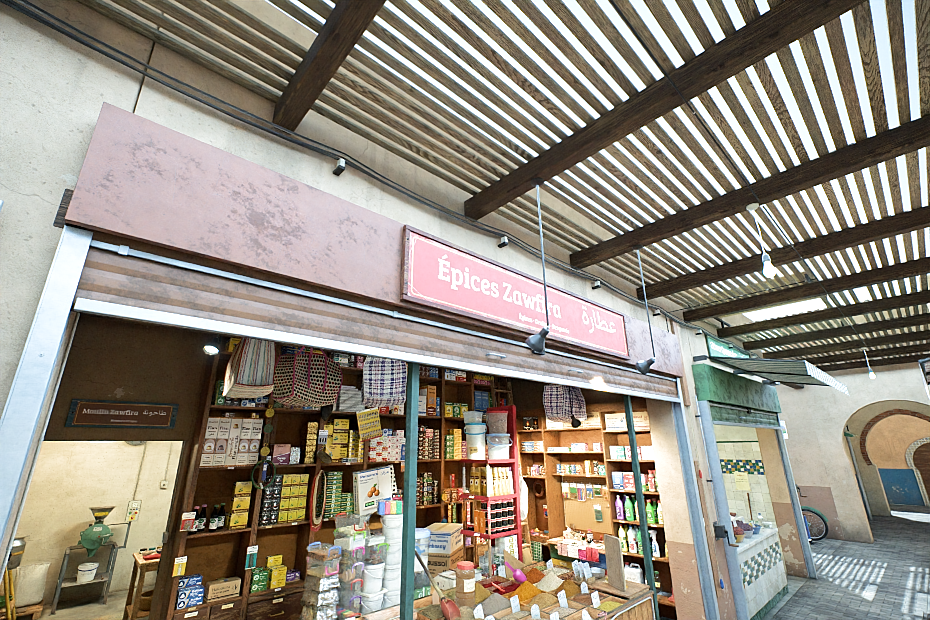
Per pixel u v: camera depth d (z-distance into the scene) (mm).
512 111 2156
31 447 1261
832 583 6244
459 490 5304
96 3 1615
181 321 1506
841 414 9403
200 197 1608
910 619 4947
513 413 4465
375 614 2918
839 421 9404
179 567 3223
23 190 1379
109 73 1629
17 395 1195
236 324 1630
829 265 4065
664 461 4440
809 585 6164
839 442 9334
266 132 2024
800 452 9795
